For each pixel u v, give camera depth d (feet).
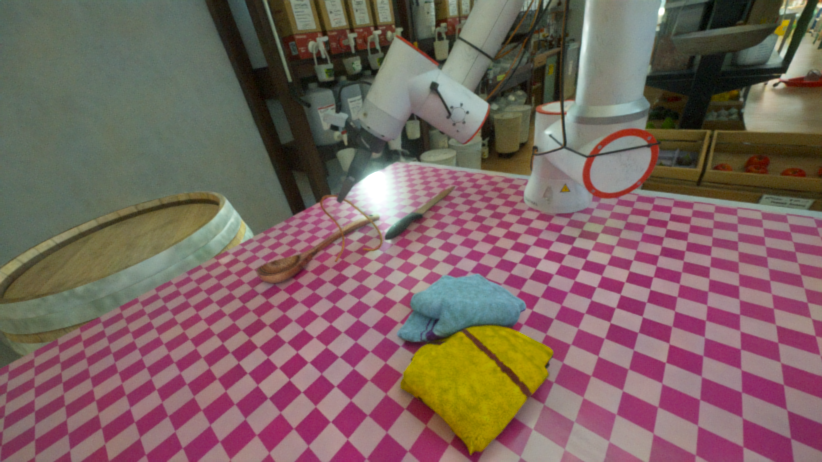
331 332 1.592
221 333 1.711
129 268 2.325
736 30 3.553
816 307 1.293
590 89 1.522
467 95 1.622
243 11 6.400
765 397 1.042
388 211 2.684
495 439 1.059
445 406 1.053
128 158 5.579
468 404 1.033
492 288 1.566
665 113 6.375
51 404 1.477
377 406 1.222
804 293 1.358
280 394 1.334
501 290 1.586
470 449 0.972
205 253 2.742
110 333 1.859
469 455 1.031
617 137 1.523
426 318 1.528
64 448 1.275
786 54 4.229
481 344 1.200
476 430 0.990
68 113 4.915
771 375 1.097
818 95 12.274
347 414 1.213
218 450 1.172
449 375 1.123
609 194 1.687
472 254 1.972
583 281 1.624
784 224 1.759
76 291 2.195
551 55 15.596
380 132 1.654
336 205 2.968
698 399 1.068
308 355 1.489
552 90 16.861
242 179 7.159
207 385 1.432
